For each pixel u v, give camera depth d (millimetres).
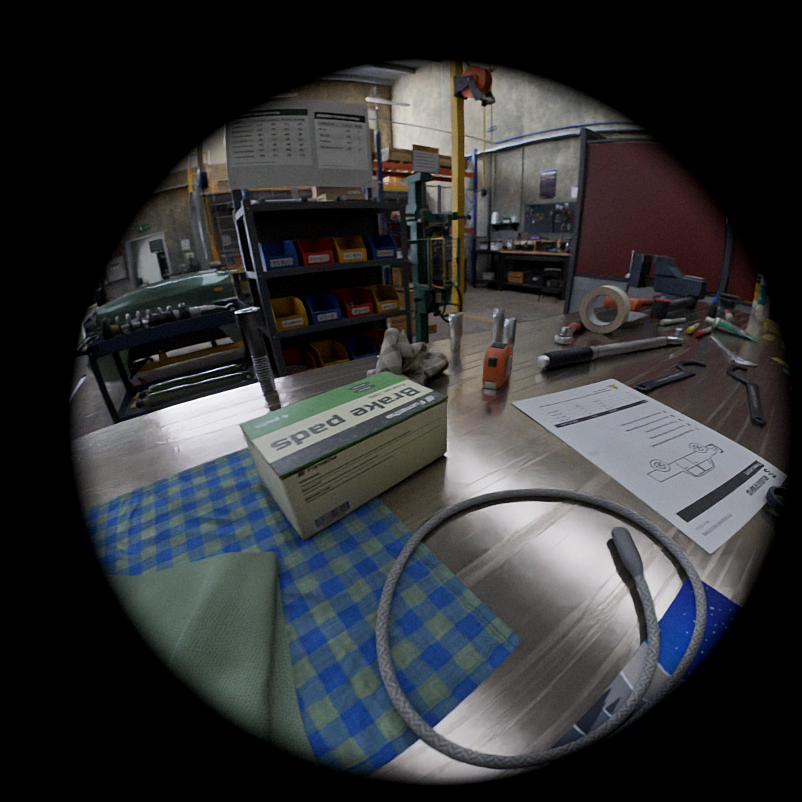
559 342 713
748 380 529
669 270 1212
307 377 577
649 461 333
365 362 640
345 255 1518
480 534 260
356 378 566
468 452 360
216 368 1736
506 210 7247
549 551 242
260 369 504
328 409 302
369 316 1712
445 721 148
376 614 202
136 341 1125
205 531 263
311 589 218
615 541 237
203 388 1461
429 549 248
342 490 264
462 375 564
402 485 315
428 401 311
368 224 1815
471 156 7290
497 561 237
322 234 1688
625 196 2234
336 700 156
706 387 501
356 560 240
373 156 5664
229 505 292
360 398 320
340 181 1619
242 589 203
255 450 259
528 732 140
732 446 348
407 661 176
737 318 1062
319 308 1772
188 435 409
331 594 214
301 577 226
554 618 196
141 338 1133
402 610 204
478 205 7839
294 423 280
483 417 430
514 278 7123
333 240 1501
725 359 631
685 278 1185
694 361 598
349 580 225
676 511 268
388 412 293
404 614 202
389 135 9367
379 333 2068
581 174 2414
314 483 241
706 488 290
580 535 254
